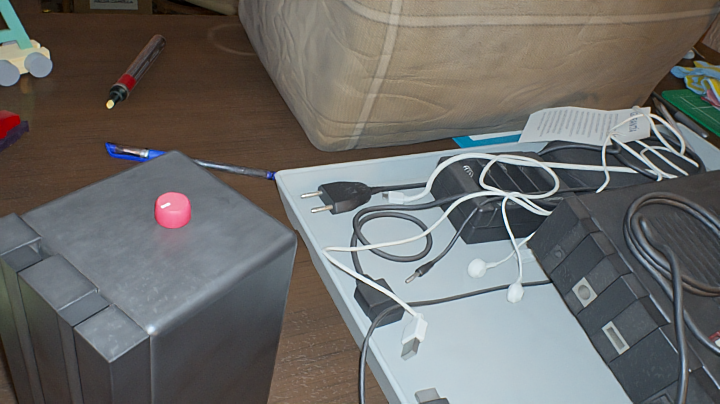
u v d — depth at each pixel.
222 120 0.594
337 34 0.516
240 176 0.530
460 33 0.512
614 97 0.708
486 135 0.669
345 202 0.488
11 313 0.248
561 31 0.556
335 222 0.487
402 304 0.407
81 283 0.224
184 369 0.245
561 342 0.433
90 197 0.260
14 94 0.558
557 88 0.623
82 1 2.617
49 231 0.241
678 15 0.622
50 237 0.239
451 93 0.552
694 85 0.921
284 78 0.600
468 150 0.577
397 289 0.442
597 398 0.400
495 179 0.531
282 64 0.598
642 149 0.592
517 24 0.533
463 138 0.654
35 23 0.670
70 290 0.221
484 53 0.532
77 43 0.654
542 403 0.388
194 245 0.250
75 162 0.501
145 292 0.226
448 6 0.496
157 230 0.253
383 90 0.529
